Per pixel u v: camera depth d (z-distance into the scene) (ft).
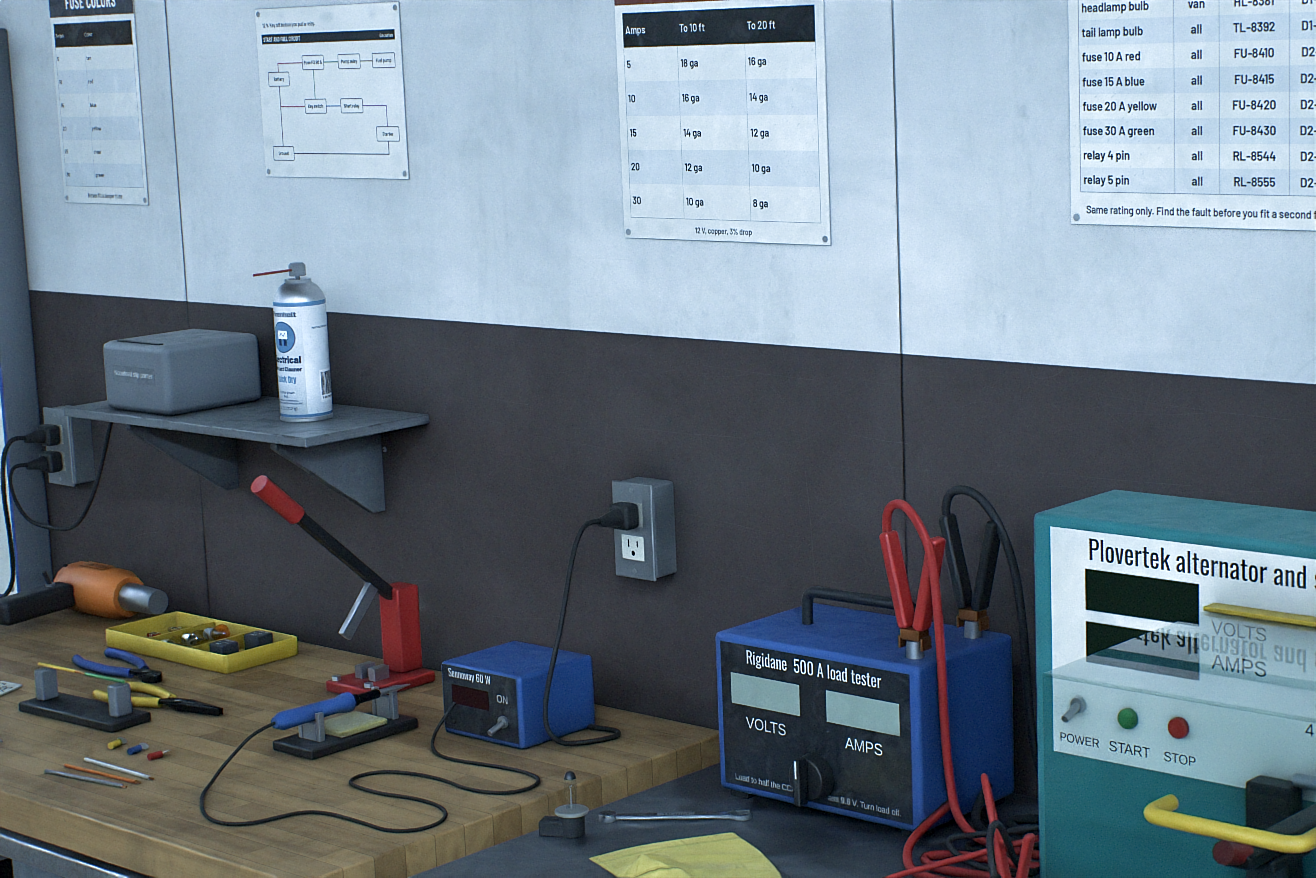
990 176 8.214
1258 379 7.659
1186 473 7.881
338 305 10.555
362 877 8.006
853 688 8.029
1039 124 8.055
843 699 8.063
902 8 8.352
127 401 10.666
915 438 8.587
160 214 11.301
